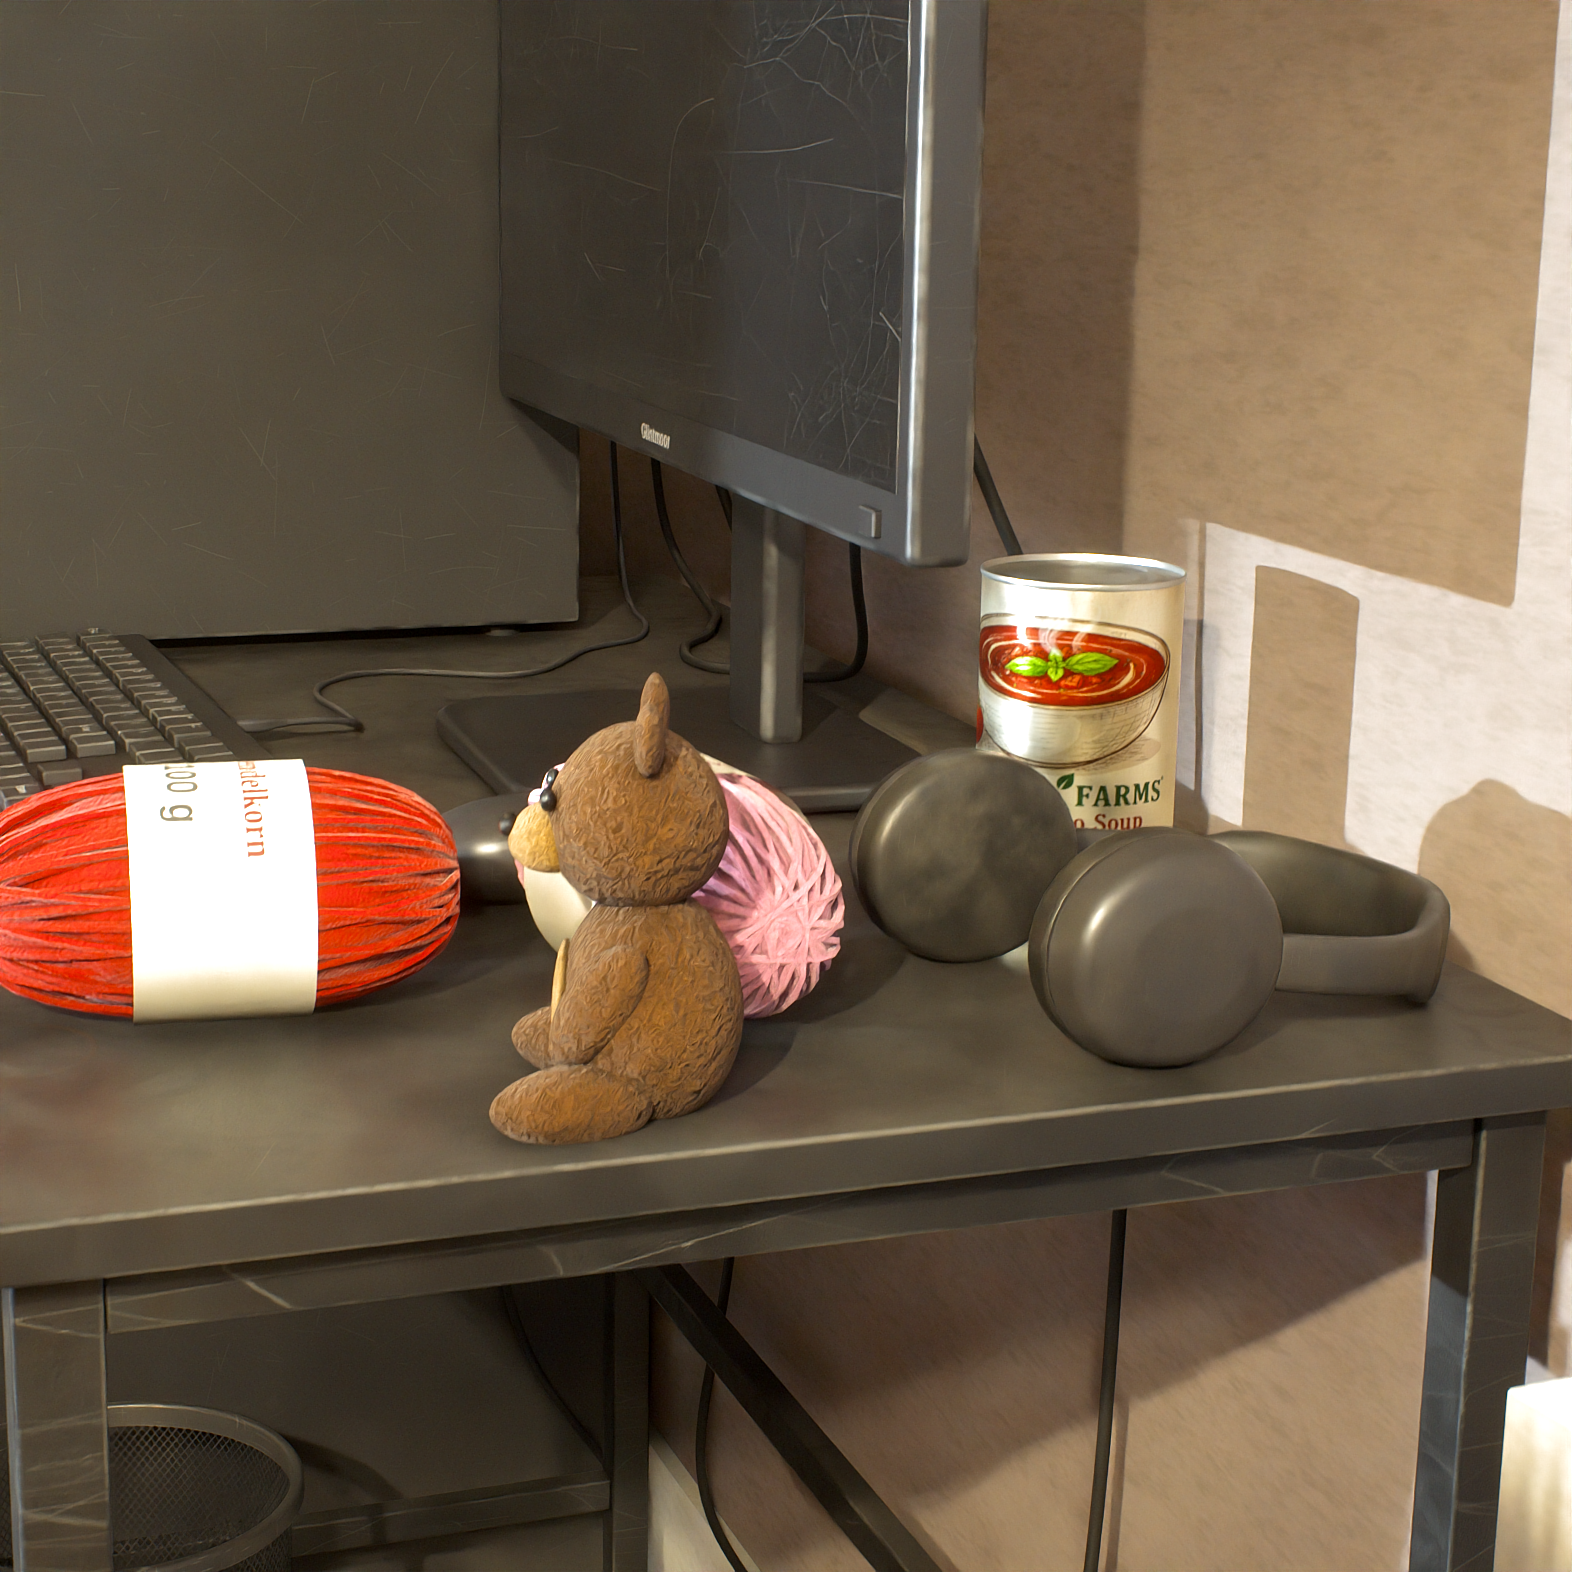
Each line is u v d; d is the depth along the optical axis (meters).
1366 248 1.100
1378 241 1.092
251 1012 0.914
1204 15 1.205
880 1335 1.645
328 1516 1.864
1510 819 1.033
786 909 0.887
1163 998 0.874
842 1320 1.701
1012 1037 0.923
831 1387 1.725
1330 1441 1.179
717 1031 0.832
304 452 1.536
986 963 1.003
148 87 1.468
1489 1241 0.943
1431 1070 0.900
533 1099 0.815
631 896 0.823
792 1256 1.776
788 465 1.091
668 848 0.814
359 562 1.559
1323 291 1.131
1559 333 0.989
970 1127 0.846
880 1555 1.473
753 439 1.128
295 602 1.551
